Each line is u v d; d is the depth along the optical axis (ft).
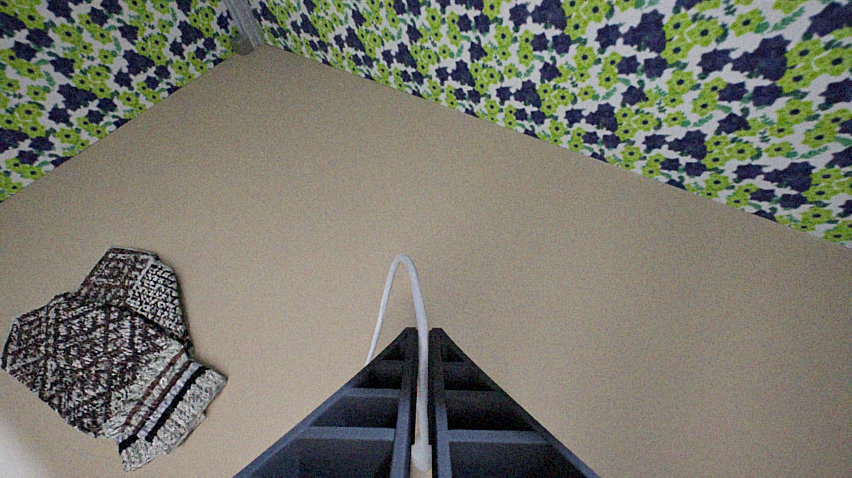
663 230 1.352
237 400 1.072
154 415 1.005
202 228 1.444
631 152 1.457
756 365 1.069
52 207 1.541
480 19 1.371
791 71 0.996
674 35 1.078
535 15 1.250
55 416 1.067
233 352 1.154
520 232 1.372
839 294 1.183
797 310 1.159
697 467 0.935
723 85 1.109
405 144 1.677
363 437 0.234
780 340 1.108
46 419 1.063
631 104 1.308
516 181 1.520
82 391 1.049
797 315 1.149
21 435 1.041
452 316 1.193
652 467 0.938
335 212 1.464
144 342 1.104
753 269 1.246
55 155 1.663
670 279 1.237
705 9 0.994
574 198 1.455
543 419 1.011
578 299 1.210
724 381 1.048
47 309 1.224
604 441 0.975
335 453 0.236
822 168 1.136
